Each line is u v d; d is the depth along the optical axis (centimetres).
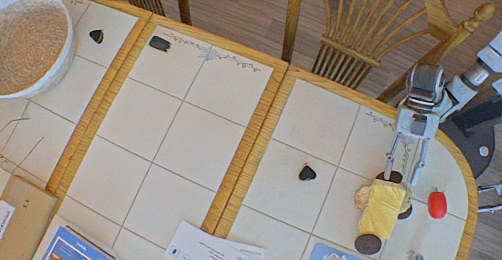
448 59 174.9
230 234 80.5
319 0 184.5
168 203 82.6
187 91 90.3
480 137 136.8
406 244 79.2
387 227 74.9
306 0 184.5
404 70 173.1
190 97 89.7
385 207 73.6
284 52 110.2
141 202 82.6
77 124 88.0
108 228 80.9
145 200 82.7
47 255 74.8
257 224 81.1
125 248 79.6
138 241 80.1
